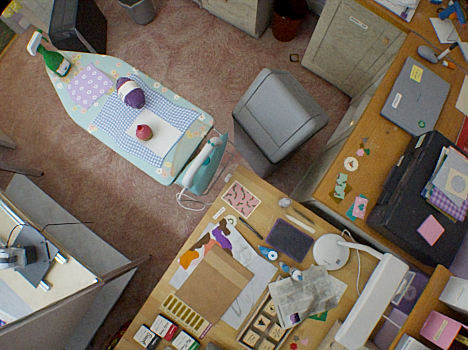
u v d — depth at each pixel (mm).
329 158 1326
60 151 1881
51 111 1918
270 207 1089
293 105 1039
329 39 1479
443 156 807
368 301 609
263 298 1038
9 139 1853
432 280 601
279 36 1928
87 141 1889
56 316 781
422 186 819
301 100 1085
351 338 597
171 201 1840
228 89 1935
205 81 1942
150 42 1982
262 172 1622
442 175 793
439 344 503
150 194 1845
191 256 1062
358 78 1615
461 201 783
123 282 1553
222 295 1042
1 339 506
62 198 1840
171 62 1961
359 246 855
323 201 963
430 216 797
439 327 535
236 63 1960
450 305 564
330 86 1941
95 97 1008
